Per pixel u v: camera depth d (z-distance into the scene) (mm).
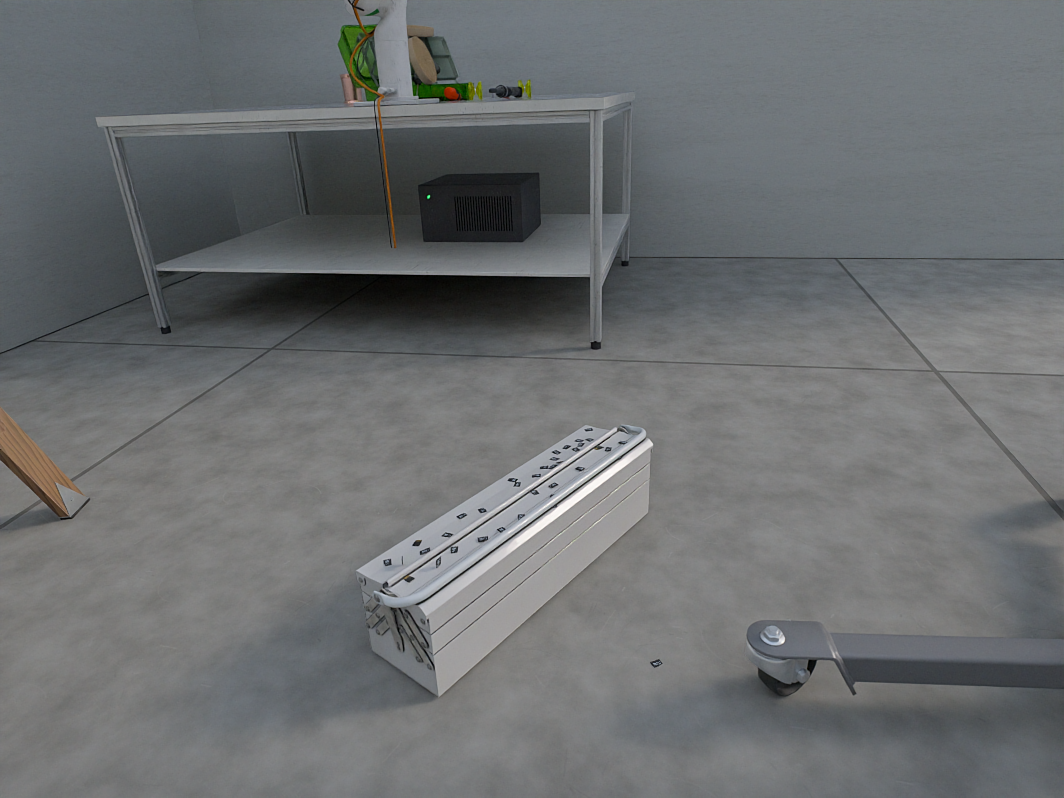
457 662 947
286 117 2037
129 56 2820
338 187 3397
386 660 998
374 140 3268
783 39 2783
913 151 2858
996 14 2617
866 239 3033
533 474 1171
